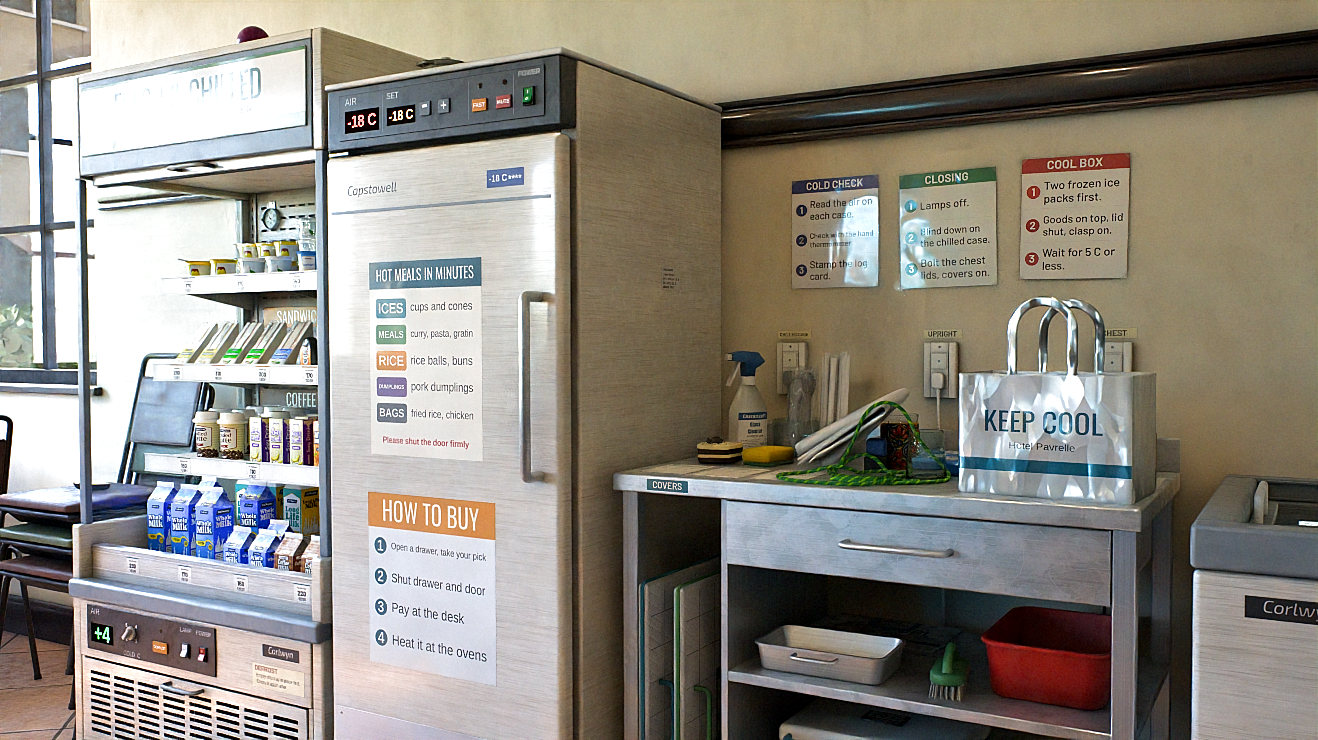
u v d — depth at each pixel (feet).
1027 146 7.692
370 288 7.689
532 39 9.810
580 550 7.102
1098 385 5.771
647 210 7.738
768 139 8.607
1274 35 6.864
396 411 7.596
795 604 7.758
